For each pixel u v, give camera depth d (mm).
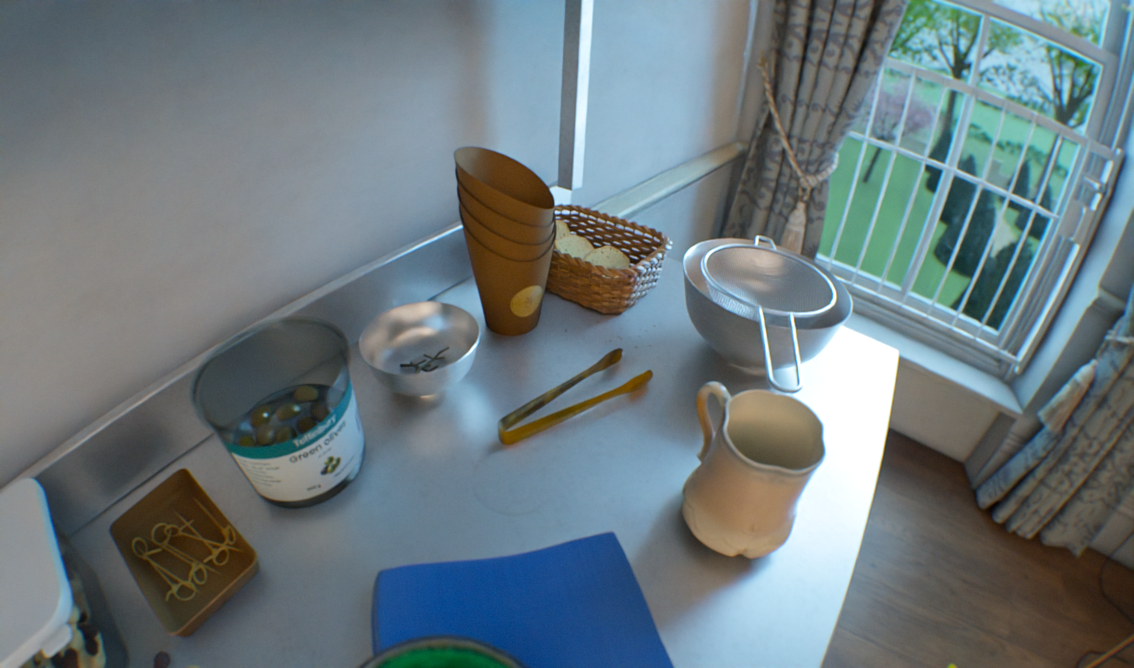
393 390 396
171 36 249
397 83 446
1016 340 1232
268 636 245
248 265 397
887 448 1550
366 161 460
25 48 160
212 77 294
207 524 299
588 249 605
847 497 351
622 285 511
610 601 275
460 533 322
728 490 284
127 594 241
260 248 401
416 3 414
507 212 404
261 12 299
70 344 270
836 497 352
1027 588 1043
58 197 228
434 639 184
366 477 353
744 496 276
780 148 1249
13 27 145
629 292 524
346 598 275
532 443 391
